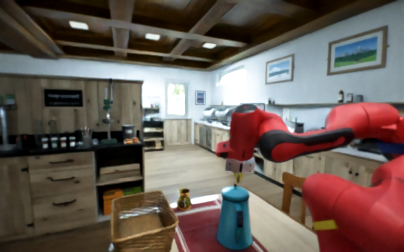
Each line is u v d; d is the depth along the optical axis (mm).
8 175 1639
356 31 2581
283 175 1268
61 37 4078
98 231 2007
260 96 4416
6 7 2425
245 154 616
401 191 352
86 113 2355
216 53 5571
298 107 3469
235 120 576
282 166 3026
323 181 449
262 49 4151
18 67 4654
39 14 2876
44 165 1738
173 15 3336
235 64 5319
